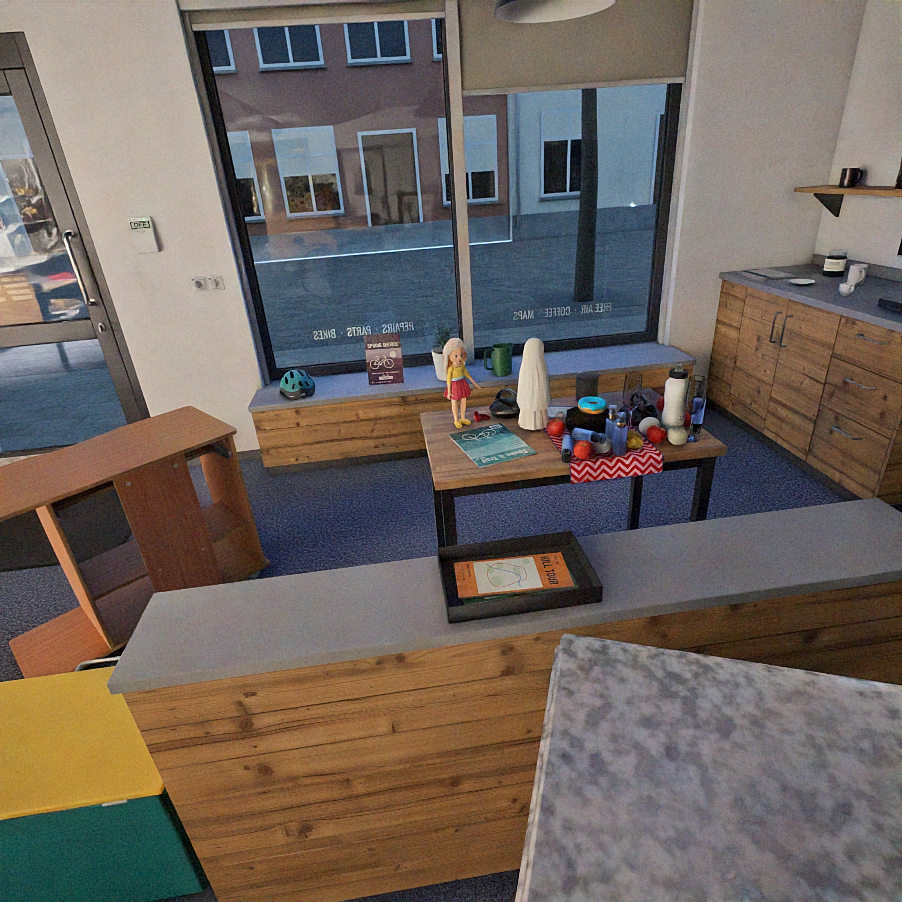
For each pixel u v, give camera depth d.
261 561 2.535
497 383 3.336
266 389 3.465
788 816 0.597
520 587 1.119
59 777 1.271
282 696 1.070
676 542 1.240
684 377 1.834
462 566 1.190
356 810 1.250
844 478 2.727
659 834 0.589
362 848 1.310
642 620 1.102
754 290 3.227
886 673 1.272
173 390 3.412
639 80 3.061
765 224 3.426
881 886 0.535
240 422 3.554
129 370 3.329
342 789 1.210
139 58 2.699
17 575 2.711
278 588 1.190
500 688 1.135
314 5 2.740
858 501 1.334
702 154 3.206
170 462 2.112
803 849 0.568
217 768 1.133
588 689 0.756
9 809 1.212
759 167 3.277
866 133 3.071
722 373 3.635
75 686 1.504
